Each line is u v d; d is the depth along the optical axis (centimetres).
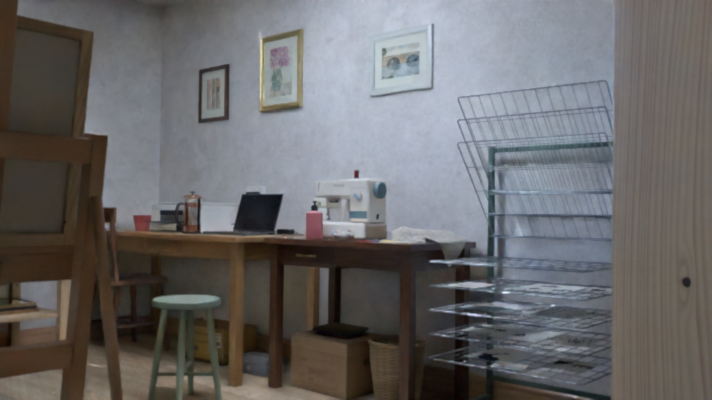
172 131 490.0
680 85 66.3
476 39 329.0
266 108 422.5
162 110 498.9
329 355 327.3
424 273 345.1
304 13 405.8
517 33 314.9
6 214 182.4
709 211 64.3
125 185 478.9
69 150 185.7
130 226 481.7
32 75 182.3
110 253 470.2
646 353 67.7
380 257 299.4
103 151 192.5
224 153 451.1
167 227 396.1
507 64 317.8
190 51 478.5
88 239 192.7
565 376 295.8
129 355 411.6
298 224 404.5
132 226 482.9
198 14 473.6
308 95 401.9
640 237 68.4
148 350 427.2
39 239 188.3
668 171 66.8
